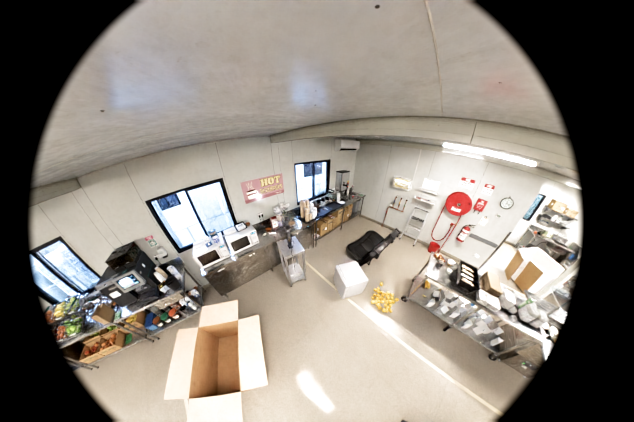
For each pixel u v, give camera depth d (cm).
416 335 145.9
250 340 120.1
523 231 212.3
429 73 21.0
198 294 196.7
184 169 147.0
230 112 58.2
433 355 116.0
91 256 86.5
